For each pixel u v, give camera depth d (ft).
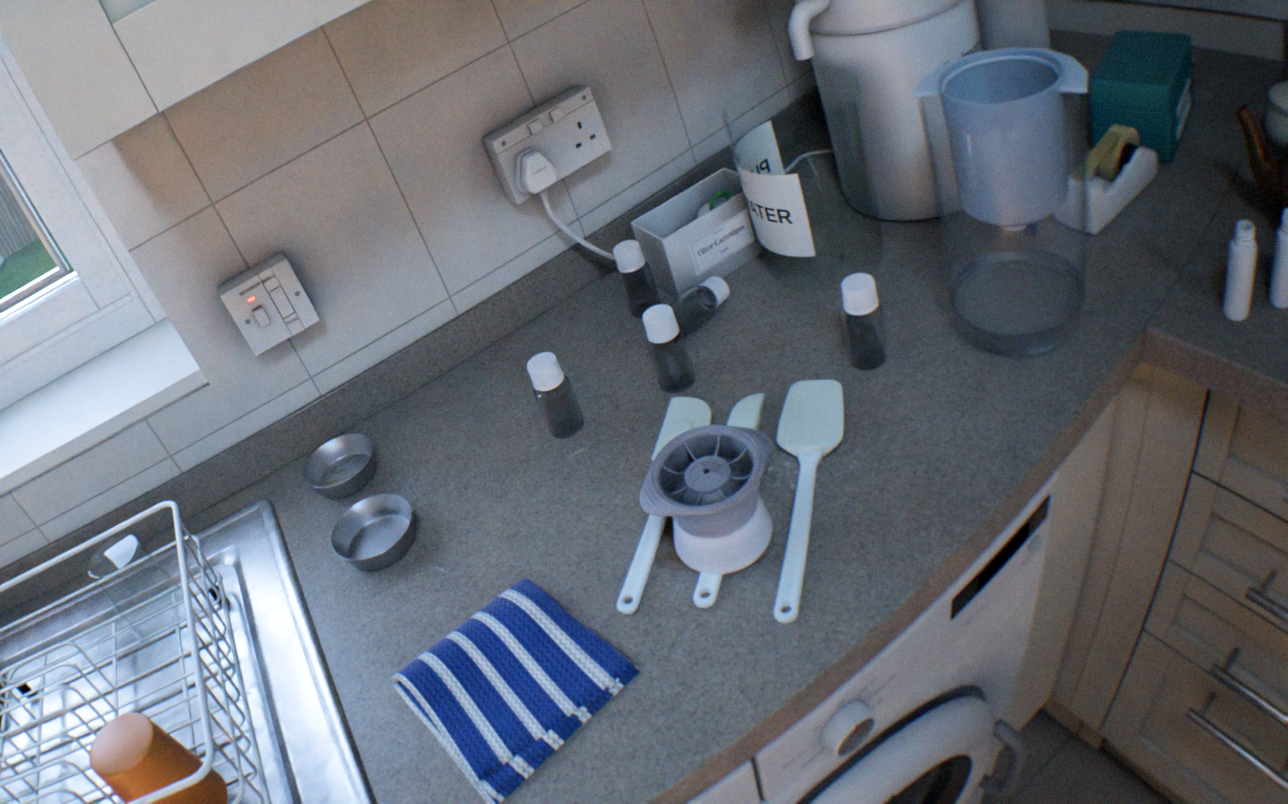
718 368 2.499
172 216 2.891
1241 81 1.904
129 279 3.663
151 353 3.450
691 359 2.611
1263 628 1.201
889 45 2.302
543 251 3.289
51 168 3.481
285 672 2.197
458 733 1.742
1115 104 2.060
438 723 1.788
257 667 2.287
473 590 2.186
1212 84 2.022
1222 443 1.401
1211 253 1.539
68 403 3.369
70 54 1.714
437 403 3.130
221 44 1.789
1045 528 1.721
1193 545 1.557
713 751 1.407
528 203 3.220
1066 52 2.845
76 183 3.511
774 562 1.754
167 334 3.565
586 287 3.354
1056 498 1.843
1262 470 1.252
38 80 1.710
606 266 3.366
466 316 3.254
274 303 2.976
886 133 2.468
